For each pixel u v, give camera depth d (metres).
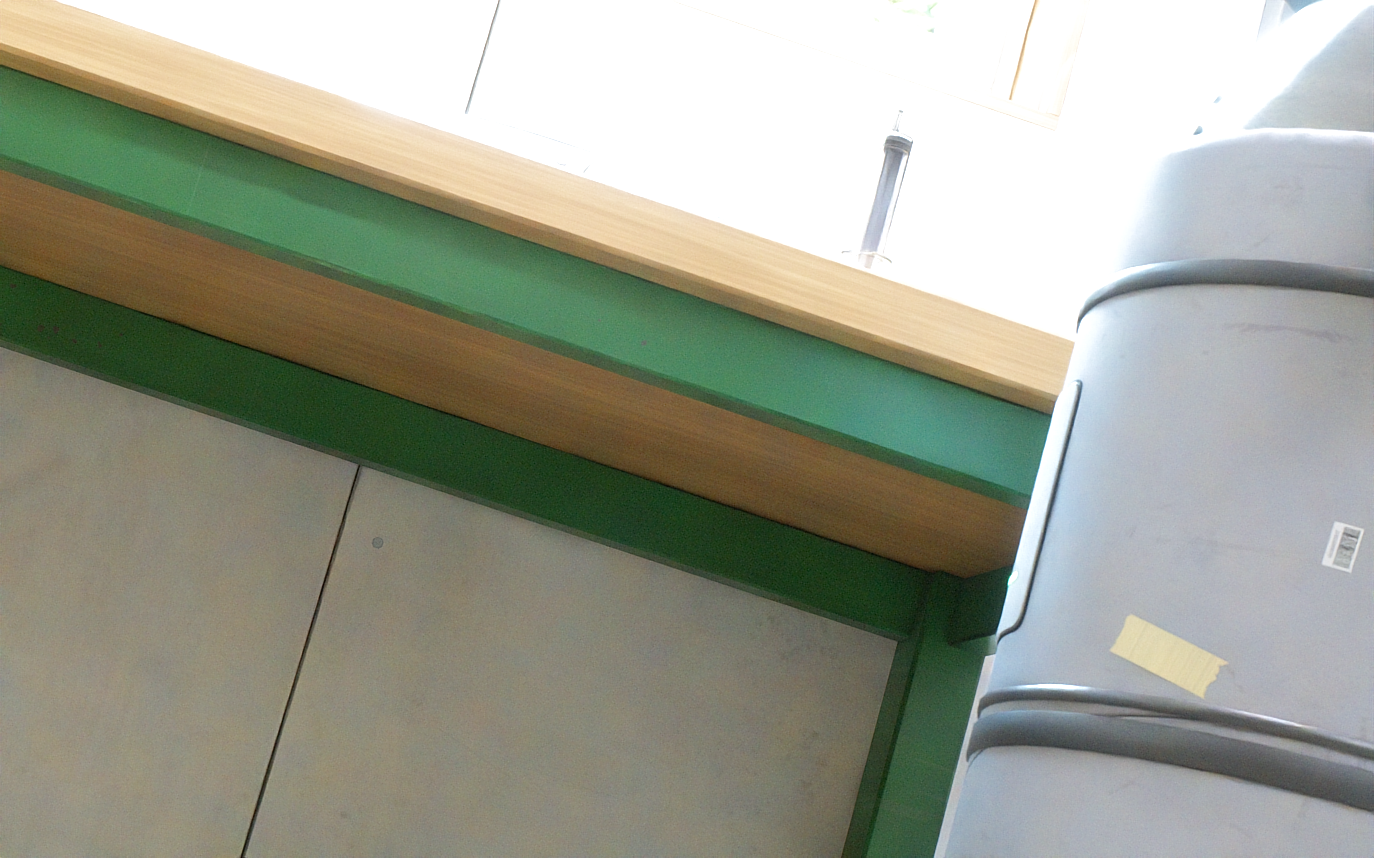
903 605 2.366
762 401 1.851
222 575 2.385
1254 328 1.415
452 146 1.826
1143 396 1.448
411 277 1.841
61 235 2.192
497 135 2.017
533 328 1.843
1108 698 1.398
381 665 2.386
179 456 2.397
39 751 2.348
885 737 2.345
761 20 2.509
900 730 2.329
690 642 2.415
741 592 2.426
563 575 2.414
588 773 2.389
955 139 2.509
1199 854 1.349
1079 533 1.453
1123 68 2.535
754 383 1.852
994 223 2.500
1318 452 1.381
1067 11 2.549
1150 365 1.451
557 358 2.100
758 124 2.493
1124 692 1.393
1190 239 1.458
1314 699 1.350
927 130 2.507
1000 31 2.630
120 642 2.368
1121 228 1.517
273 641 2.381
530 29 2.486
